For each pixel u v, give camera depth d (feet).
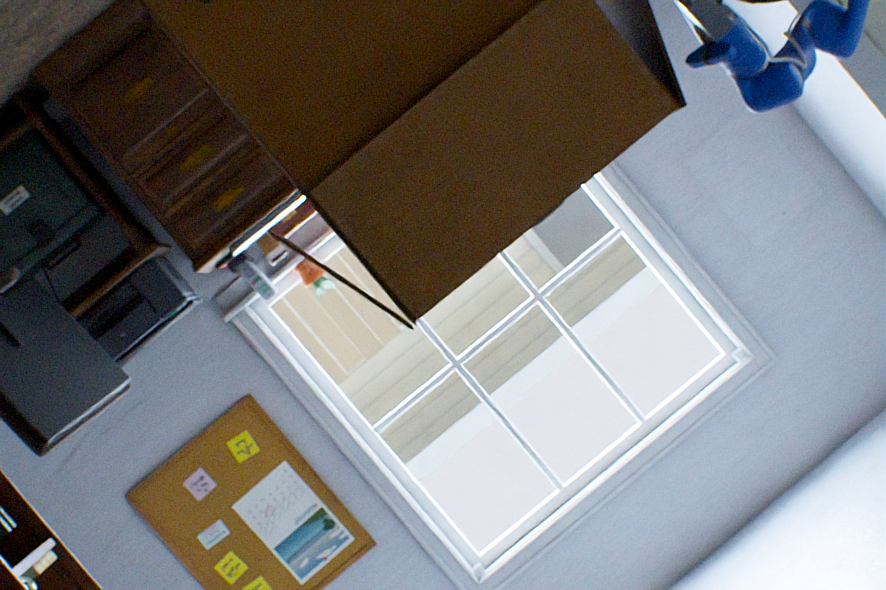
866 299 23.357
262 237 22.704
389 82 11.221
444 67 11.232
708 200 23.276
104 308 21.548
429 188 11.090
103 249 23.035
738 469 23.328
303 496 23.109
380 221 11.074
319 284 23.092
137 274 21.636
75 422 19.604
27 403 19.383
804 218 23.319
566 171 11.213
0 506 19.245
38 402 19.465
